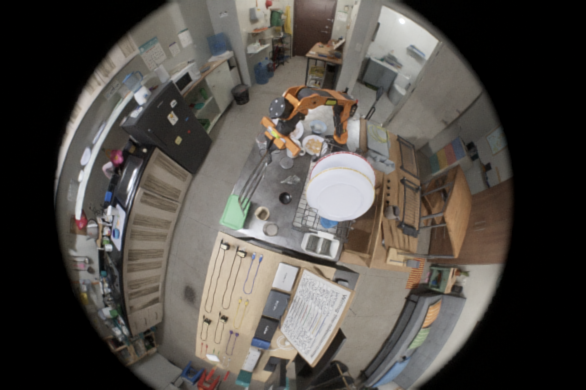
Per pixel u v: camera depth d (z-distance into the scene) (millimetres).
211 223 1551
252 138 1824
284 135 440
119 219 688
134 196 772
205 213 1580
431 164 1721
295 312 576
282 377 311
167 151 1041
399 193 843
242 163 1731
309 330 451
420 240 1455
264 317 609
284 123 408
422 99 928
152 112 670
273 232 749
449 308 534
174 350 942
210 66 1199
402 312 1181
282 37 1620
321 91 375
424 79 657
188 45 759
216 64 1202
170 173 1214
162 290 1267
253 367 476
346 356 1047
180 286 1335
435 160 1587
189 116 1134
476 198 577
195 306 1275
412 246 744
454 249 509
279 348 558
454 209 578
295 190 806
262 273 698
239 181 821
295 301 616
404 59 1154
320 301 500
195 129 1319
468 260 521
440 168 1458
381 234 777
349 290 421
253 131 1855
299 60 2525
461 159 921
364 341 1109
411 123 1400
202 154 1632
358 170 400
